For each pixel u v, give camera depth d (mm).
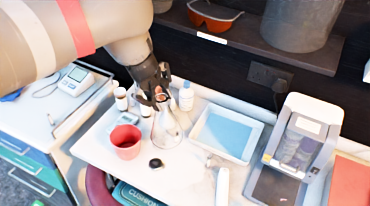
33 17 441
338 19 800
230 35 818
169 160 1026
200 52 1101
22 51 425
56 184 1326
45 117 1176
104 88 1301
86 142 1071
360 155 1045
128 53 629
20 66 428
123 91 1114
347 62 864
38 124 1150
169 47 1161
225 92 1173
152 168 989
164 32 1123
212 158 1036
